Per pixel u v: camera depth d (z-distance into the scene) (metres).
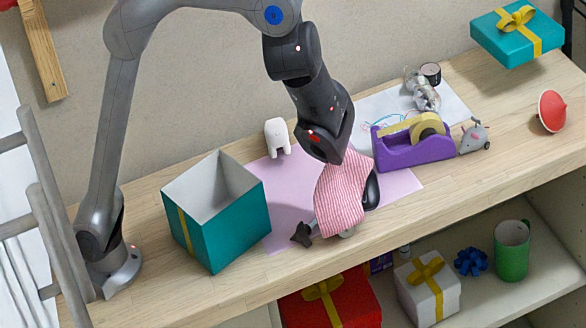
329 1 1.692
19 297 0.607
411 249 2.014
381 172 1.595
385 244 1.500
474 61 1.806
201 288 1.466
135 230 1.602
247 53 1.685
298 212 1.562
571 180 1.819
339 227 1.456
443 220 1.520
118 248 1.487
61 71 1.555
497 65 1.783
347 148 1.444
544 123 1.579
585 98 1.656
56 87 1.565
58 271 0.584
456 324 1.832
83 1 1.523
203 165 1.558
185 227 1.487
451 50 1.846
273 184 1.630
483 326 1.814
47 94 1.565
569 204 1.858
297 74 1.217
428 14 1.783
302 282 1.476
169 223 1.549
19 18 1.496
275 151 1.643
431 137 1.567
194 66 1.660
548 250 1.935
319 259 1.469
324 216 1.446
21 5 1.384
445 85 1.761
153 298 1.468
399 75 1.831
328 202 1.441
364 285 1.795
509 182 1.533
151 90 1.652
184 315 1.428
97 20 1.549
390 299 1.916
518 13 1.674
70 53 1.561
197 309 1.433
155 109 1.674
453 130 1.654
